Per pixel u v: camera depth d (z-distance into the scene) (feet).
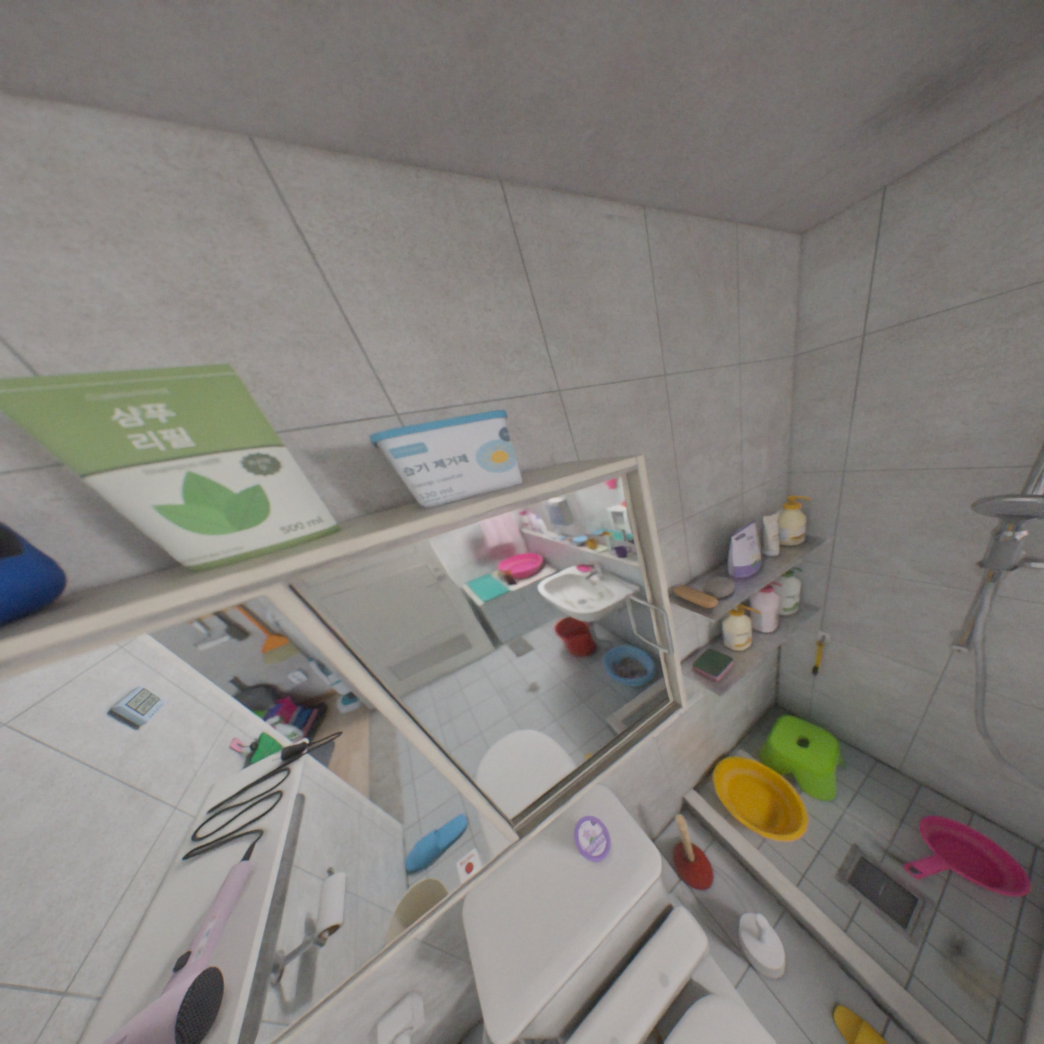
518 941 1.729
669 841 3.448
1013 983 2.165
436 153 0.962
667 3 0.735
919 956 2.341
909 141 1.385
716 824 3.279
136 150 0.731
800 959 2.560
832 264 1.971
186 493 0.685
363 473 1.137
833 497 2.609
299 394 0.991
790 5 0.793
